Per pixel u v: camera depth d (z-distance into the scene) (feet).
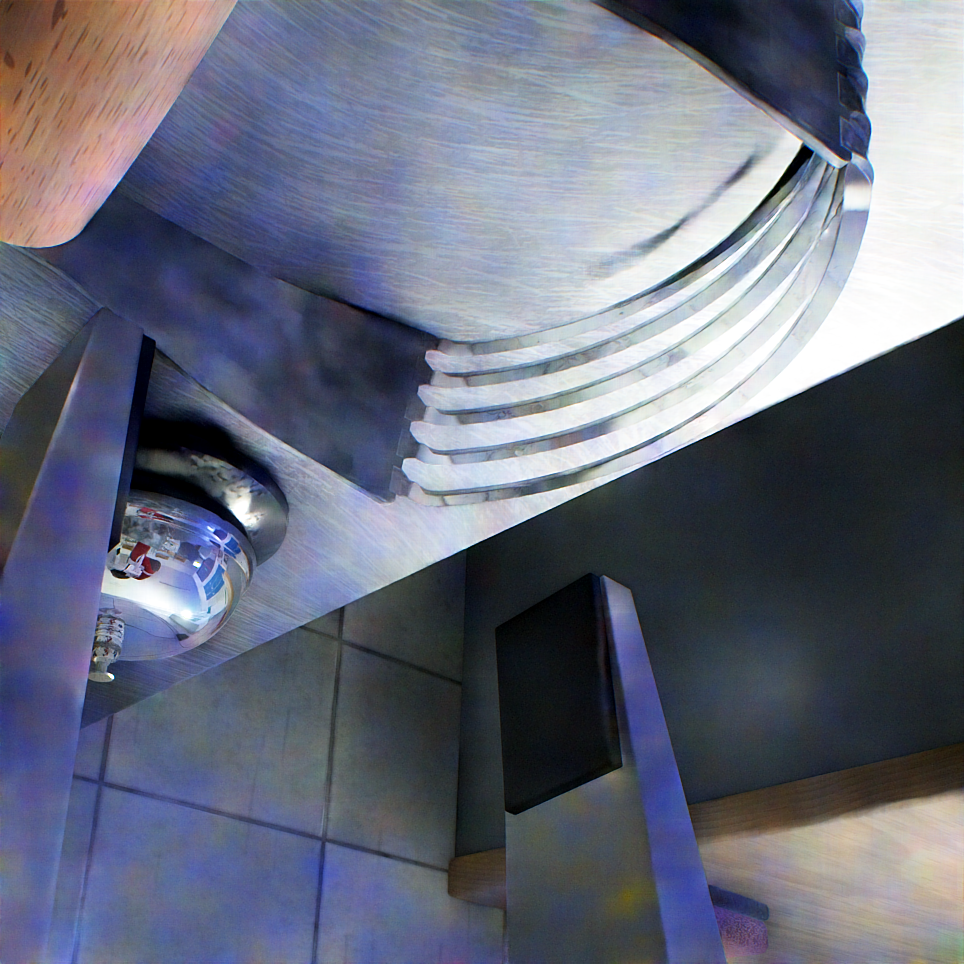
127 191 0.800
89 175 0.675
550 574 2.896
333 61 0.692
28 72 0.610
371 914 2.684
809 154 0.700
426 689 2.960
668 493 2.680
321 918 2.608
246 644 1.458
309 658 2.784
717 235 0.798
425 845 2.824
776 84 0.534
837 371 0.917
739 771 2.323
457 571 3.134
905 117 0.693
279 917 2.550
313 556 1.249
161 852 2.438
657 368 0.793
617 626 0.537
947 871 2.355
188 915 2.433
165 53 0.594
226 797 2.558
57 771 0.328
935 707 2.052
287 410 0.831
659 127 0.718
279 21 0.669
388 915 2.709
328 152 0.758
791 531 2.393
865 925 2.805
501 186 0.774
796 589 2.344
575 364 0.853
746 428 2.560
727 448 2.585
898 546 2.197
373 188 0.783
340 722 2.783
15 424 0.455
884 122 0.698
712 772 2.371
